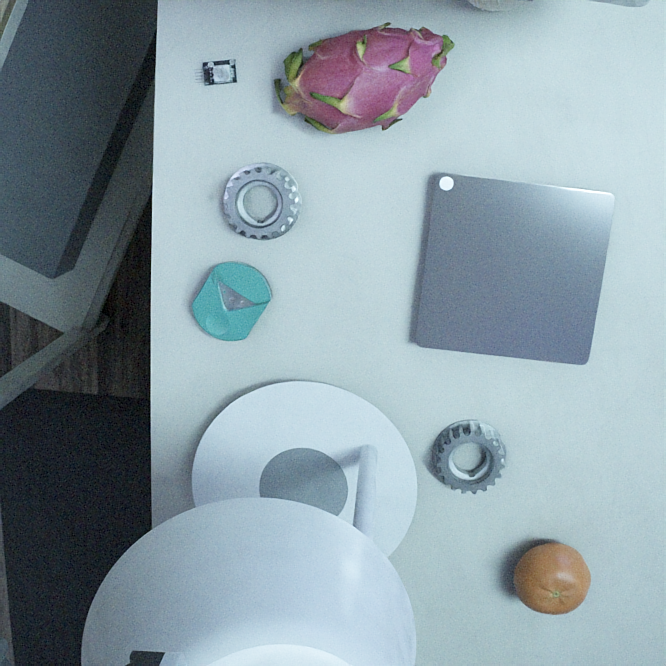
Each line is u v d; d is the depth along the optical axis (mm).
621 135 666
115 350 1712
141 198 1507
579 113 665
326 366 725
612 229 683
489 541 748
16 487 1784
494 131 673
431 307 691
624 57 653
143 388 1724
